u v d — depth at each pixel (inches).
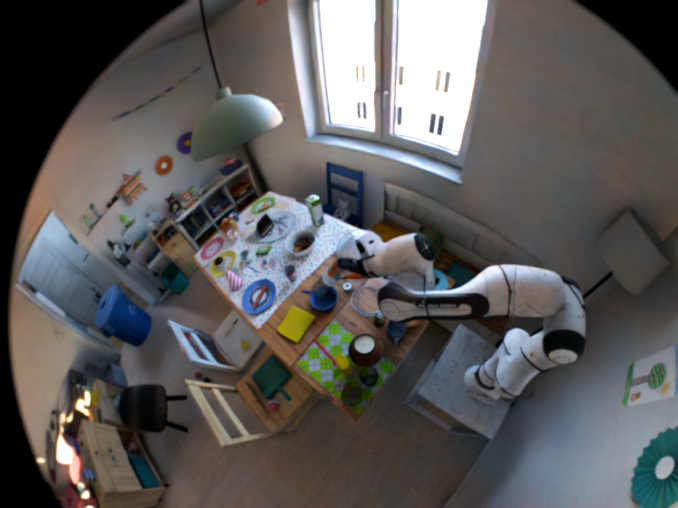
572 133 20.03
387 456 57.60
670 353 12.65
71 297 48.09
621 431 16.76
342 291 46.33
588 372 32.79
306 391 48.59
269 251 51.46
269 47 26.74
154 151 40.67
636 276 19.22
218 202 79.98
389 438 59.96
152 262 63.53
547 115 20.66
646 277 17.79
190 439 54.88
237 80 41.35
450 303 17.07
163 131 38.02
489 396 35.84
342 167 63.23
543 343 15.85
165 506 39.14
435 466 55.97
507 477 37.07
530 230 42.98
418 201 56.18
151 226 57.94
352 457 57.34
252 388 48.26
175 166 54.48
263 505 48.21
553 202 33.76
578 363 38.06
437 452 57.86
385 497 51.94
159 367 65.59
